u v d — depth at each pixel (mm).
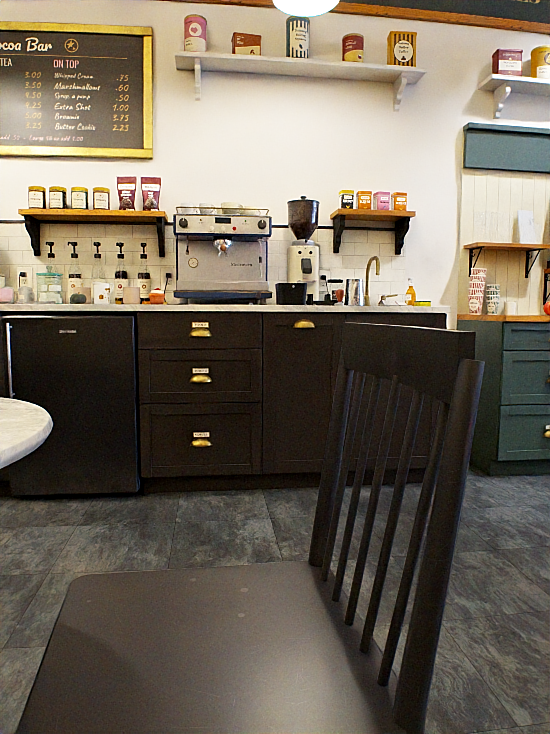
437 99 3062
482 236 3154
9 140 2783
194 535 2067
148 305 2362
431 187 3114
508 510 2330
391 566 1820
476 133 3046
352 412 838
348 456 839
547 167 3122
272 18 2899
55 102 2791
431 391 588
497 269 3188
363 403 2564
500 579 1722
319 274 3069
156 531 2100
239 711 564
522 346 2698
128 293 2385
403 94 3035
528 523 2183
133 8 2804
